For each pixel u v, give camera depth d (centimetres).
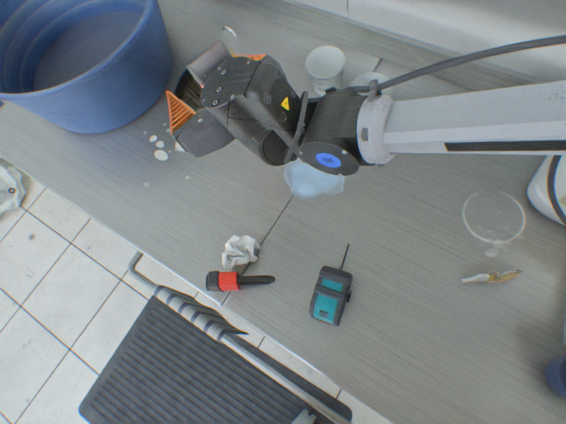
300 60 75.8
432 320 54.1
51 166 76.0
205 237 64.7
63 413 143.8
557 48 59.8
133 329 151.2
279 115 32.1
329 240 61.0
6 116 83.3
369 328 55.1
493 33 63.6
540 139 23.1
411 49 66.7
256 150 37.5
